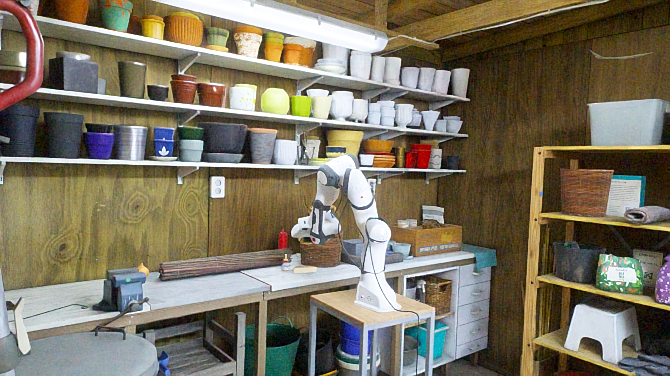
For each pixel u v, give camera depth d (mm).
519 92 3460
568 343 2678
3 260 2163
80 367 1377
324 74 2851
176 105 2301
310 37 2377
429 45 2858
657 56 2789
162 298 2107
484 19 2500
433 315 2101
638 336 2716
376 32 2516
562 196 2768
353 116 3065
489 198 3663
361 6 2994
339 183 2121
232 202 2852
